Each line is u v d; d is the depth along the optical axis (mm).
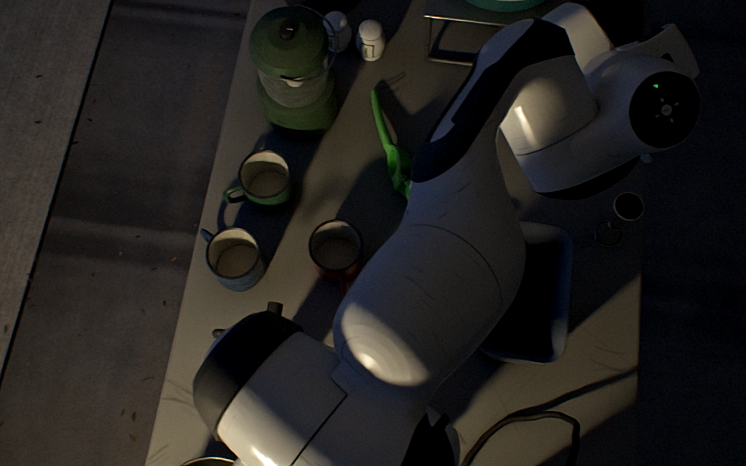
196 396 620
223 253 1381
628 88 757
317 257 1376
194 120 2304
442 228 634
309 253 1300
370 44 1455
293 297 1358
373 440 588
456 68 1500
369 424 593
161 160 2264
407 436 594
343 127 1463
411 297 583
